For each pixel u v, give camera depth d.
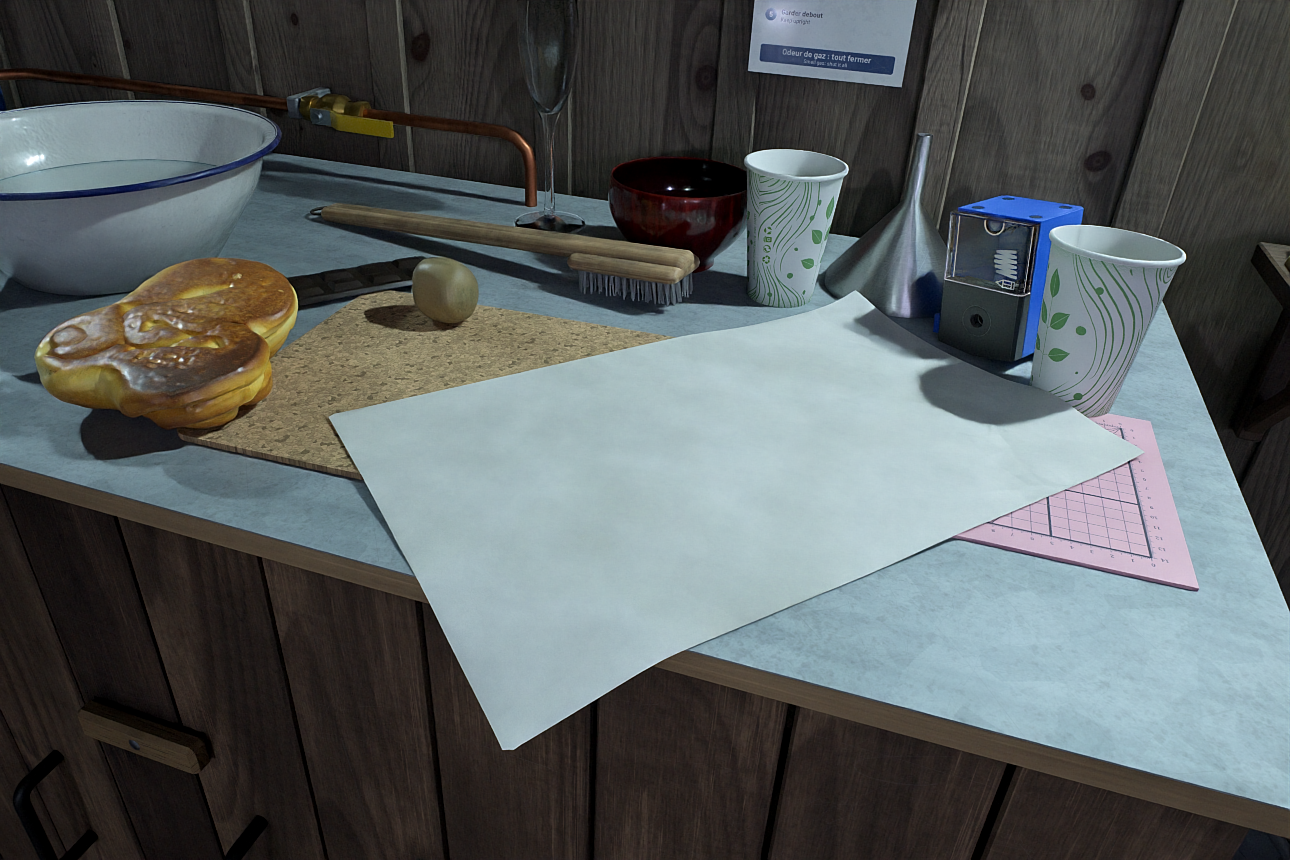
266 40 1.005
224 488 0.498
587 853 0.552
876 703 0.393
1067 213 0.637
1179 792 0.365
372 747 0.566
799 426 0.574
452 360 0.628
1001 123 0.814
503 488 0.500
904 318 0.732
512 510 0.484
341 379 0.599
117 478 0.501
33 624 0.627
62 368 0.524
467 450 0.531
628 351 0.647
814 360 0.654
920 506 0.506
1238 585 0.464
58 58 1.105
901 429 0.577
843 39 0.812
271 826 0.657
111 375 0.521
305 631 0.531
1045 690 0.398
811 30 0.816
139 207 0.644
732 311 0.729
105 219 0.637
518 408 0.574
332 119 0.919
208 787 0.659
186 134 0.832
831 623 0.428
